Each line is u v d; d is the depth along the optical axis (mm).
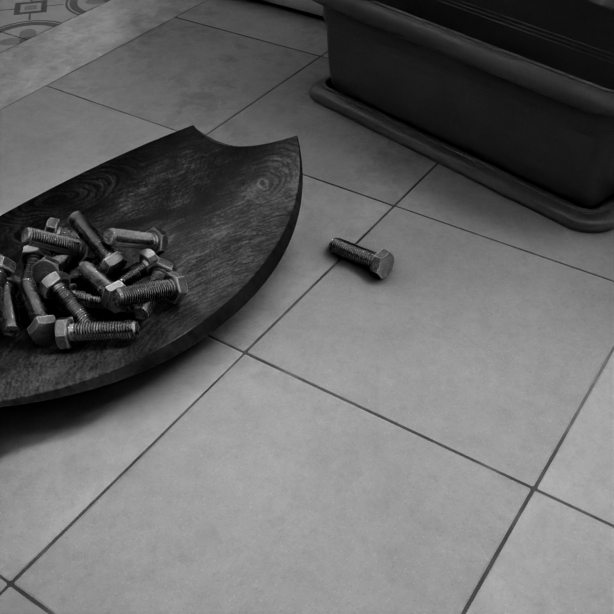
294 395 789
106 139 1152
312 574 649
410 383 797
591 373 802
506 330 849
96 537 678
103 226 955
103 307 847
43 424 769
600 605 624
